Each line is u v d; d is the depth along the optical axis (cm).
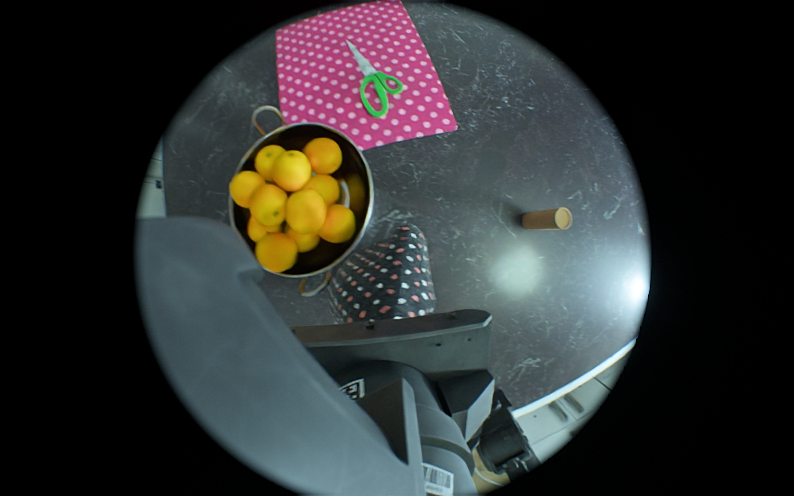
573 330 44.5
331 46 40.8
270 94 42.3
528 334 44.9
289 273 37.8
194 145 43.6
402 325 10.5
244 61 41.5
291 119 42.6
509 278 44.1
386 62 41.0
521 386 45.9
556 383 45.7
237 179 33.2
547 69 39.6
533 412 107.6
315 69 41.5
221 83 42.1
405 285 22.7
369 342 9.4
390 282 22.9
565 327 44.5
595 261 43.1
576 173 41.8
